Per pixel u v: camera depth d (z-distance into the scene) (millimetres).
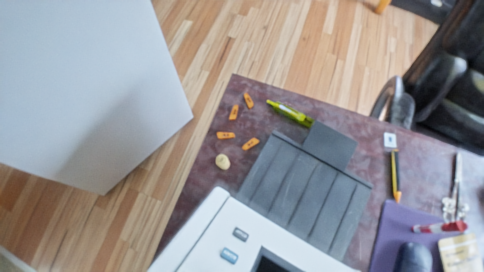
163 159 1310
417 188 513
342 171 504
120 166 1161
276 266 337
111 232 1173
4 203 1205
